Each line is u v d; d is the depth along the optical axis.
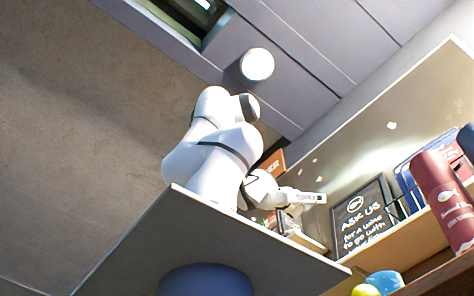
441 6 1.836
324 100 2.165
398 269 1.318
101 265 0.576
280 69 2.031
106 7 1.792
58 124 2.362
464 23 1.690
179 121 2.376
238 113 1.134
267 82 2.078
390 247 1.234
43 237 3.055
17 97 2.228
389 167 1.628
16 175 2.620
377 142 1.760
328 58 2.001
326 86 2.107
